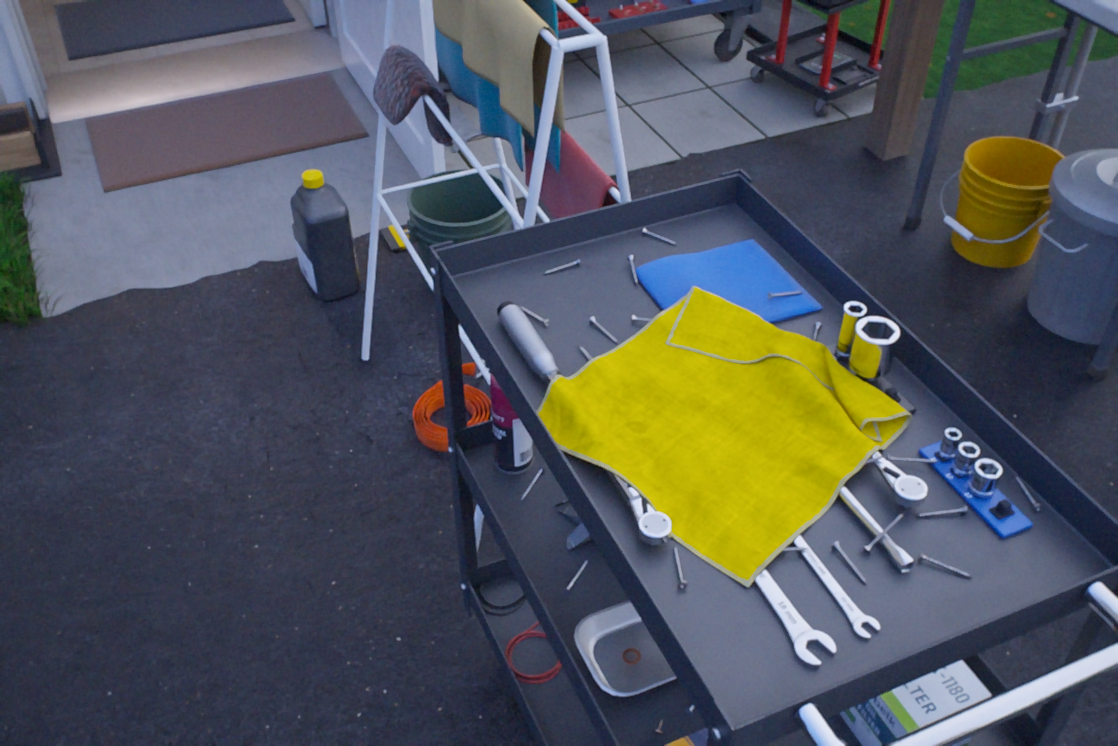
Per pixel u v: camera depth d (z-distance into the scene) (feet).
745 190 4.874
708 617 3.309
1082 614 6.466
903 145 10.242
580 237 4.739
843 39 11.546
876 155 10.322
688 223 4.871
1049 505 3.634
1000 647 6.298
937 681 3.918
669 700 4.258
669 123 10.800
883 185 9.939
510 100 5.220
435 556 6.800
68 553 6.832
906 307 8.622
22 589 6.630
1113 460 7.388
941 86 8.617
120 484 7.260
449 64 6.474
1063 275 8.075
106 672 6.198
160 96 11.180
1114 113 10.890
